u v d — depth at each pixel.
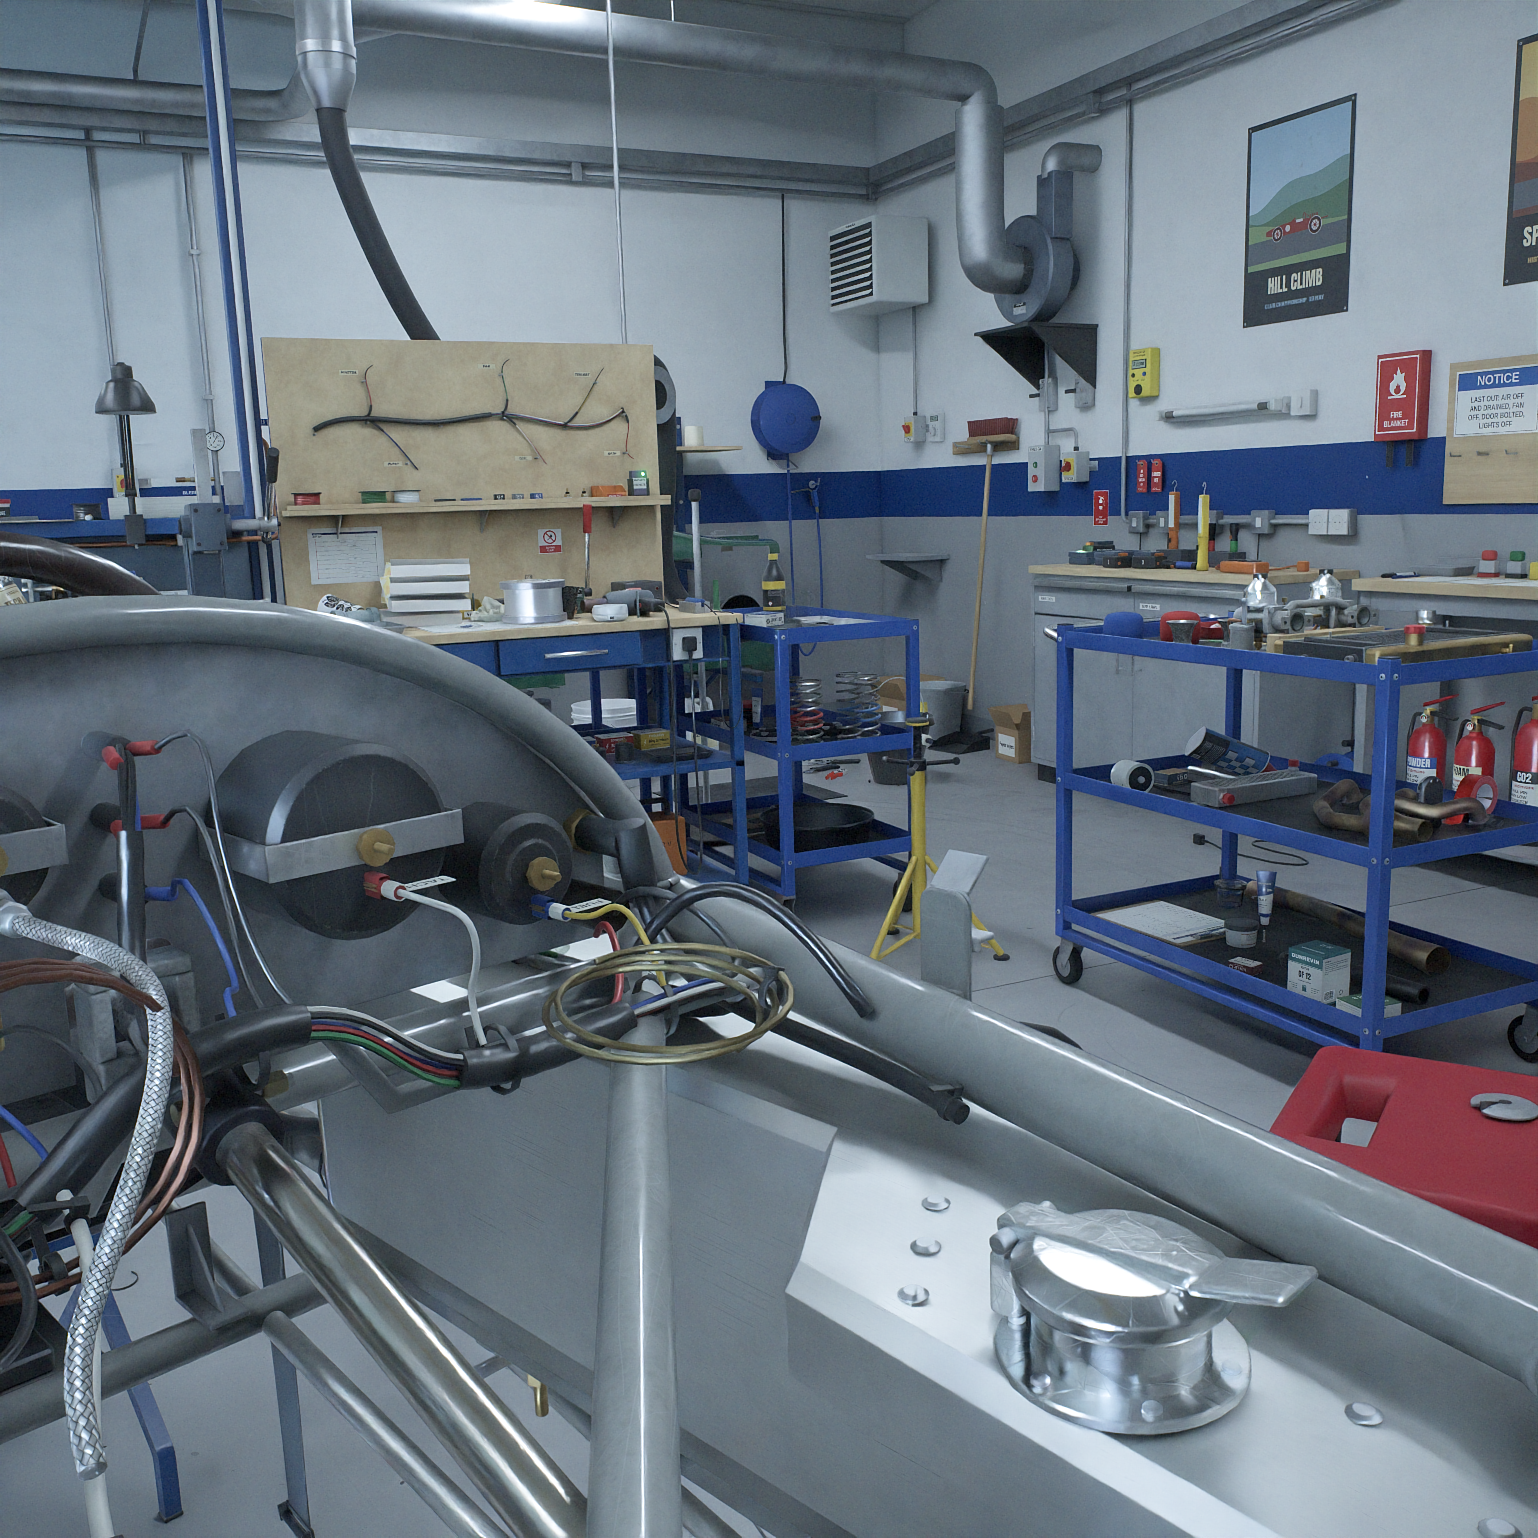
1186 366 5.717
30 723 0.546
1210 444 5.646
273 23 6.278
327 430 3.948
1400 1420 0.430
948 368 7.209
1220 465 5.609
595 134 6.953
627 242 7.100
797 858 4.036
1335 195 4.980
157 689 0.578
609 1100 0.556
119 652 0.566
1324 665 2.750
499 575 4.214
